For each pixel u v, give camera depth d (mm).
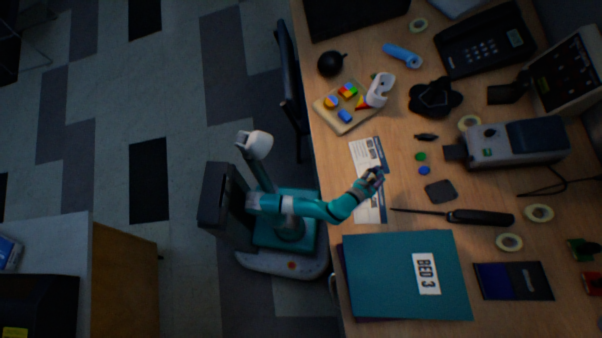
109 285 1770
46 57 3323
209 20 2762
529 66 1205
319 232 1828
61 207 2912
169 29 2908
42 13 3680
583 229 1088
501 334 1099
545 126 1086
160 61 2863
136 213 2600
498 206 1177
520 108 1220
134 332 1922
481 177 1214
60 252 1686
